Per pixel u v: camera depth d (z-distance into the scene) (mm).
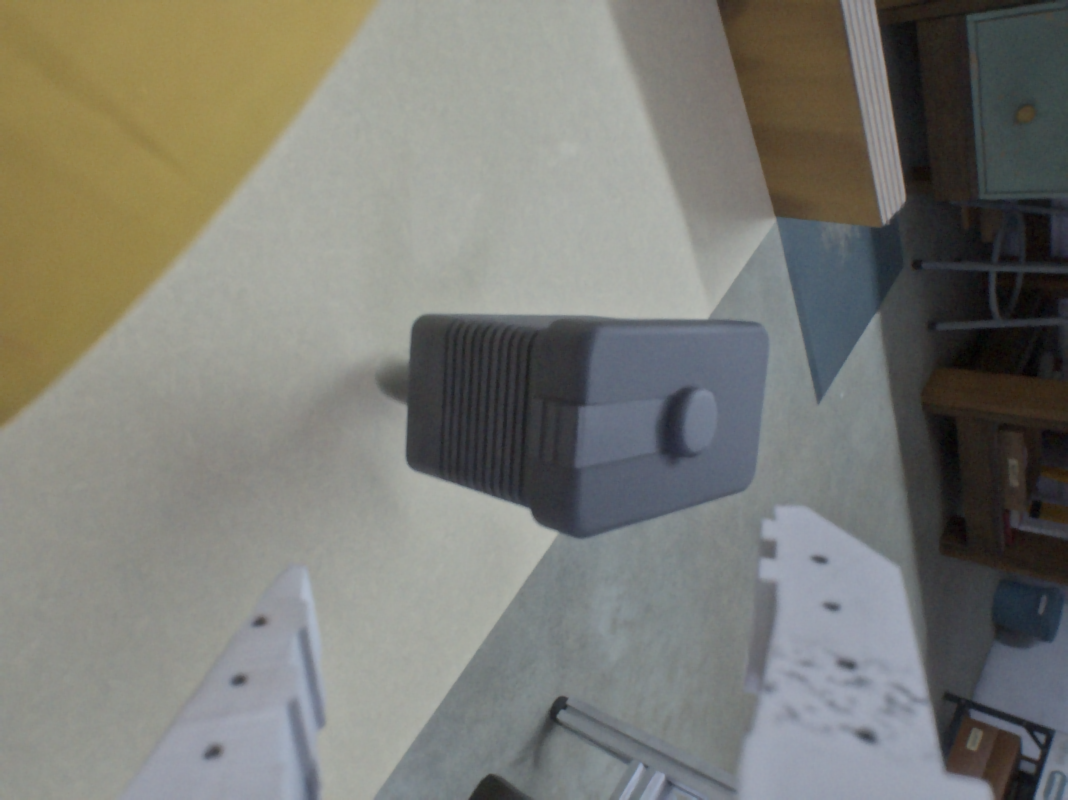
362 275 190
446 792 1220
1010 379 2459
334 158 180
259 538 180
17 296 52
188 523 168
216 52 50
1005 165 1950
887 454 2414
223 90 51
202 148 52
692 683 1733
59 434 147
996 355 2609
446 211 206
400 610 213
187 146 52
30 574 147
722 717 1861
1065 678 3624
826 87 273
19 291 52
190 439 165
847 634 89
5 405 57
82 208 50
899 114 2121
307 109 174
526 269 230
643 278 271
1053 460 2726
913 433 2562
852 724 76
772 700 79
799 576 99
